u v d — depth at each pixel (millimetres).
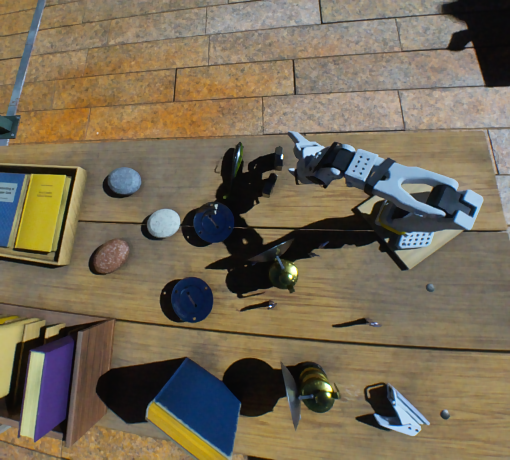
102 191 778
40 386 470
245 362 595
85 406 543
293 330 594
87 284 711
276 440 543
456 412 498
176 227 686
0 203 813
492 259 557
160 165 765
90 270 720
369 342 561
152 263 695
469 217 372
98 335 599
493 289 542
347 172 443
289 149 708
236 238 672
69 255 732
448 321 543
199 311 610
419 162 639
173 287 669
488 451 470
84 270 724
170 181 747
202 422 432
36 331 662
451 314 545
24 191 822
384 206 553
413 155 646
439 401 509
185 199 725
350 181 447
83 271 723
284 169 696
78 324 675
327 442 526
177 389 483
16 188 817
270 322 608
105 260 683
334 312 589
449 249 578
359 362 554
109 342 641
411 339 547
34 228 744
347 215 638
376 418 507
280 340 594
